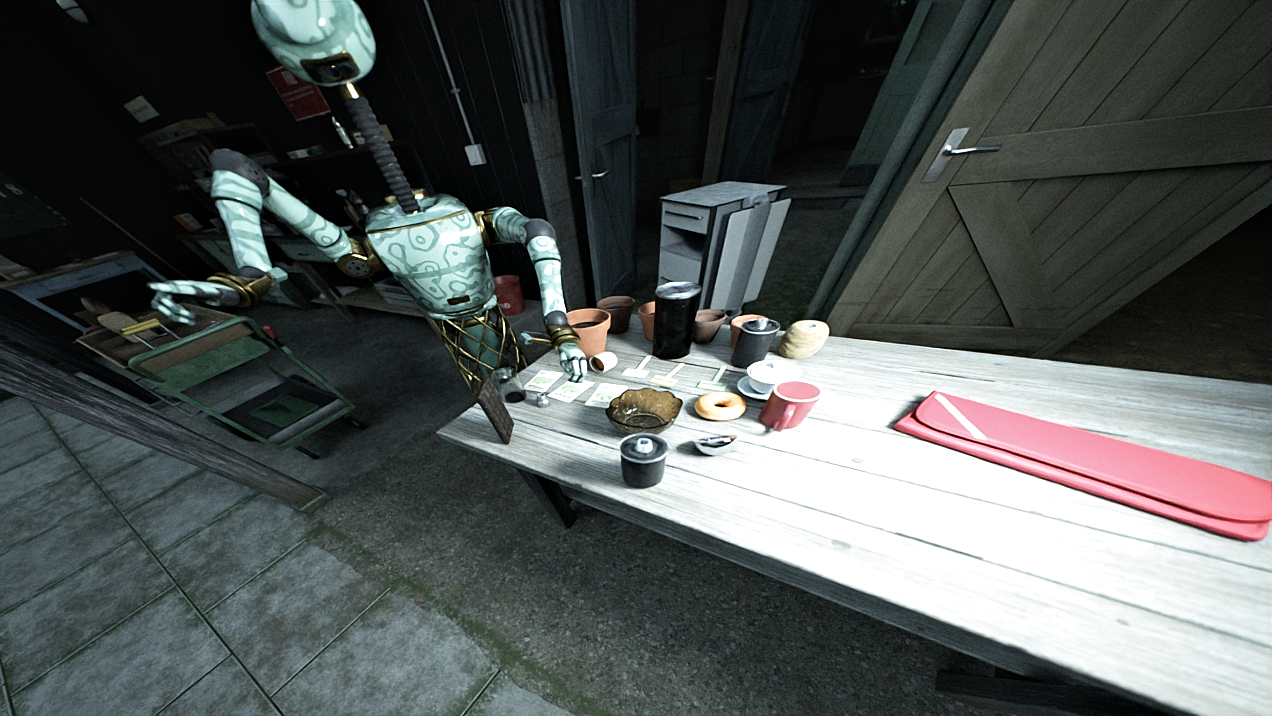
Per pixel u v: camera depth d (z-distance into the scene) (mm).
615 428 743
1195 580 415
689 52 3098
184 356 1340
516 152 1741
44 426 2714
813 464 608
